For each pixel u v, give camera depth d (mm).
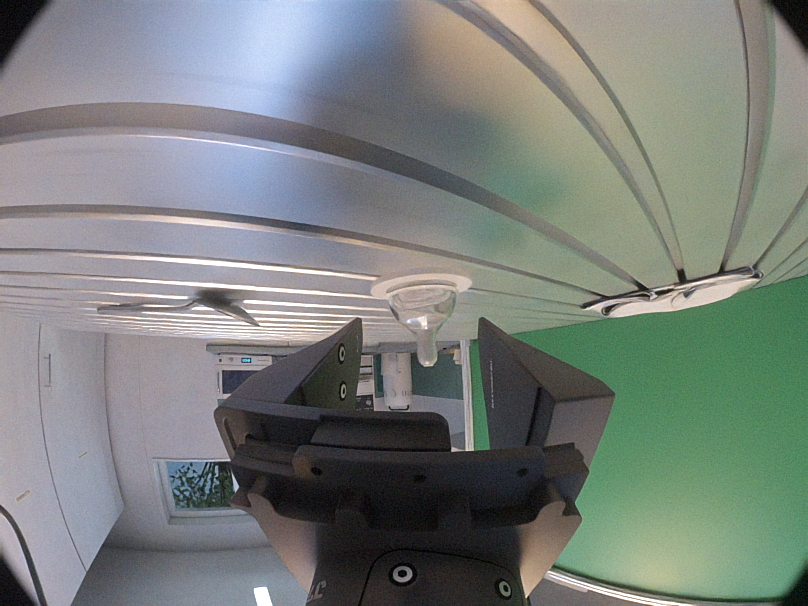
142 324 287
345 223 97
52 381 578
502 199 100
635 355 462
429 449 52
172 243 91
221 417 61
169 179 55
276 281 159
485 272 166
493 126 53
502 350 101
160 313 229
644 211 84
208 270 128
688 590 190
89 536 484
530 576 52
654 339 429
